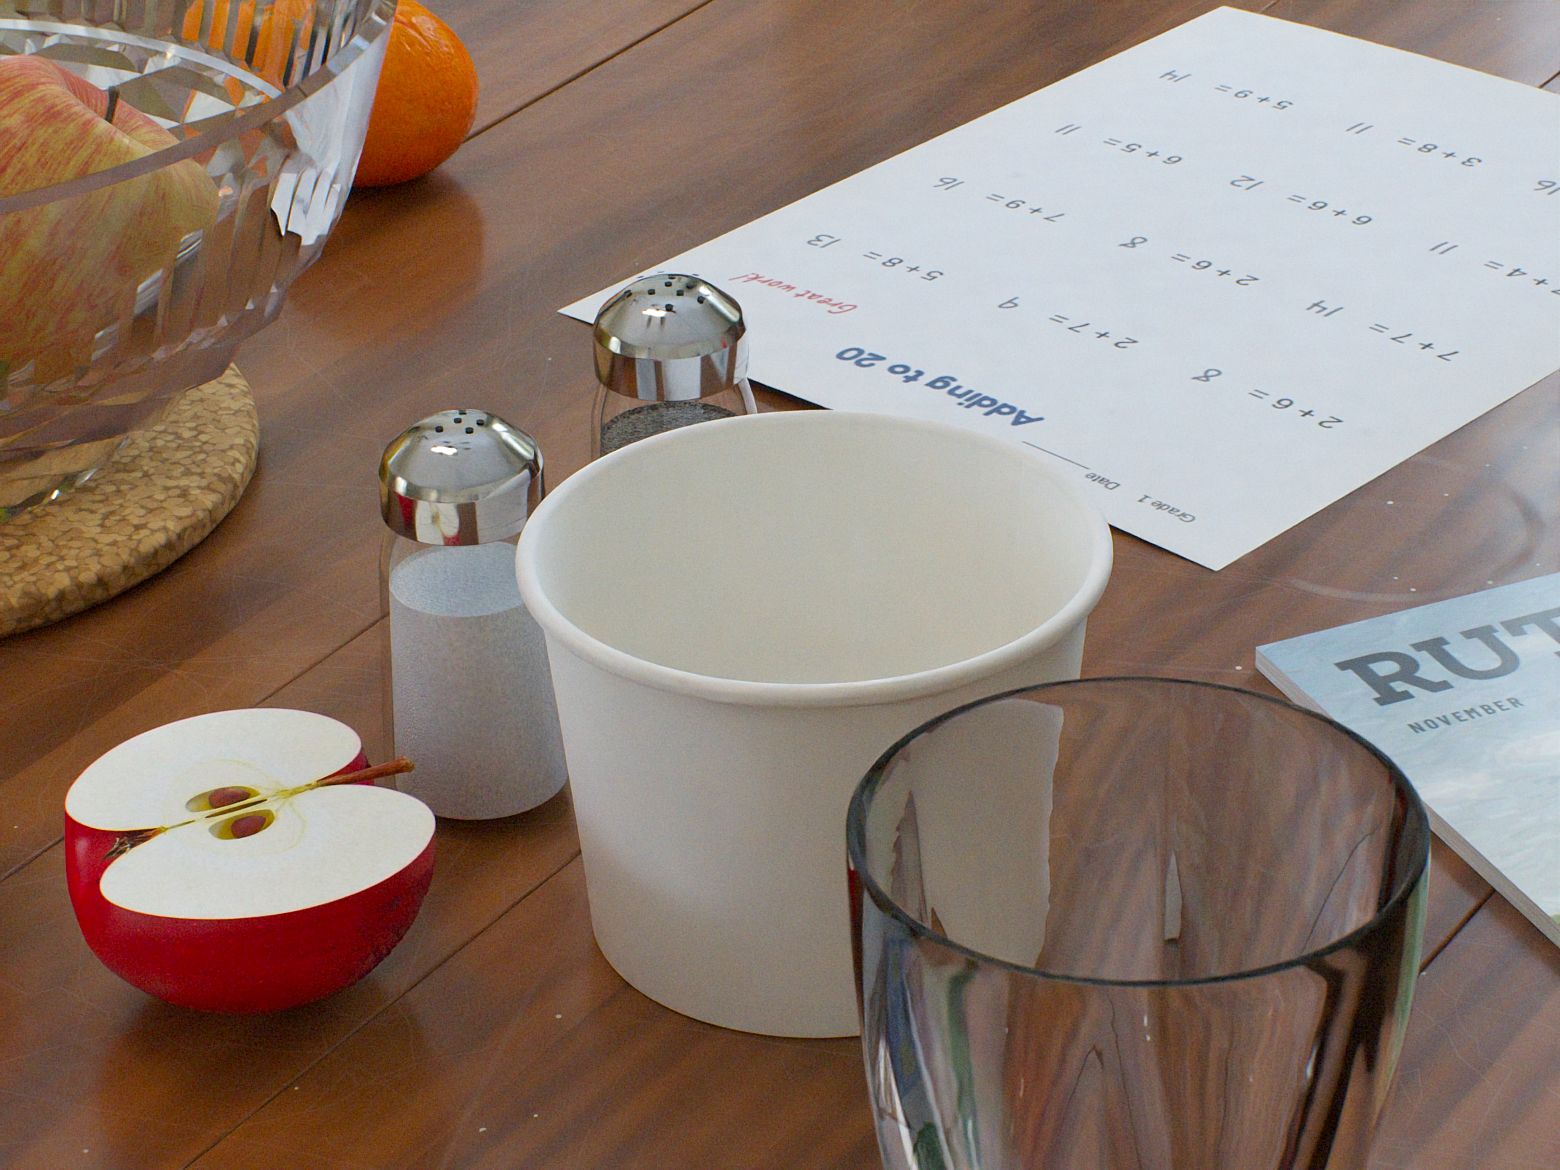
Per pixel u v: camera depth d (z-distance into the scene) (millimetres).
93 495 1015
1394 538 1003
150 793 843
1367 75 1242
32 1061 833
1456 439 1047
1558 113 1214
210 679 960
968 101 1240
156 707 950
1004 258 1139
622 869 833
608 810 827
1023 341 1093
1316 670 941
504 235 1166
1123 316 1105
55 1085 825
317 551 1011
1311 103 1226
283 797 840
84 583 983
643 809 817
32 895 884
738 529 887
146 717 946
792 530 890
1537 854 874
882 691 784
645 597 881
